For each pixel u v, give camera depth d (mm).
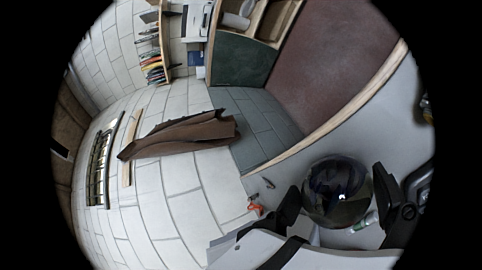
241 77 850
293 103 858
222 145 448
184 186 355
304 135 857
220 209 354
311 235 62
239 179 455
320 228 76
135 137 344
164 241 166
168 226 223
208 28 292
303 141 103
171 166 376
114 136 239
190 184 370
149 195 257
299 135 823
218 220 324
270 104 948
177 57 576
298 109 828
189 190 357
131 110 400
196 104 635
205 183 396
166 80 675
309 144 96
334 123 59
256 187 284
